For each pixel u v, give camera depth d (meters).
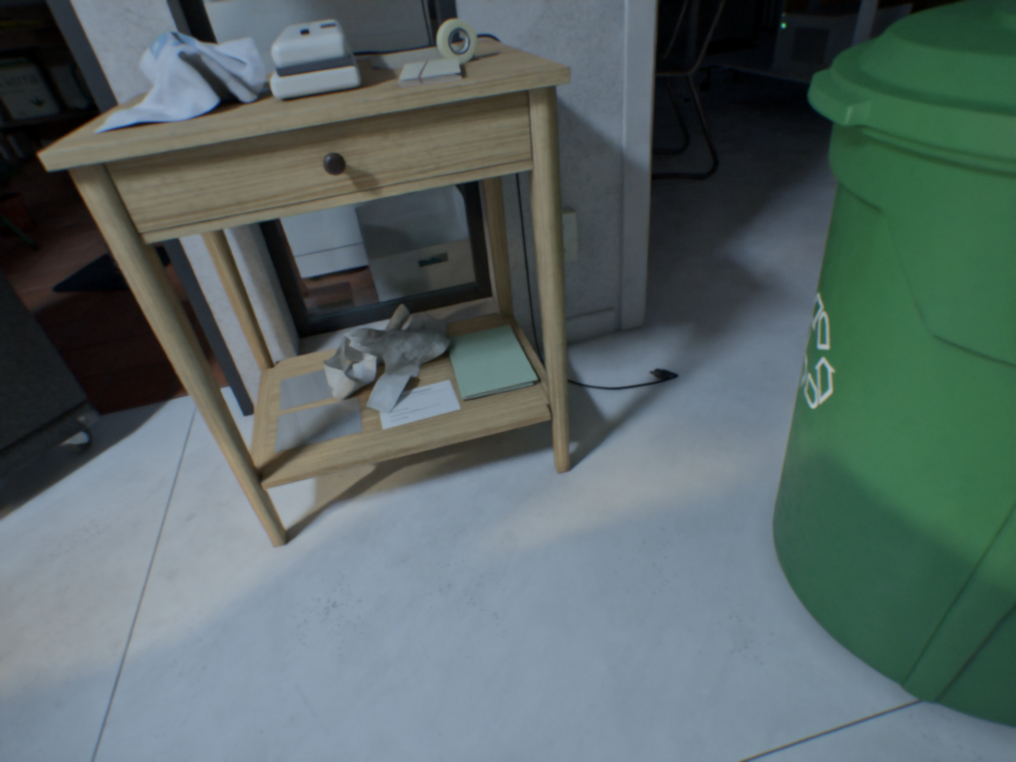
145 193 0.699
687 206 2.196
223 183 0.714
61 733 0.843
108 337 1.845
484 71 0.755
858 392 0.634
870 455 0.643
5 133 4.027
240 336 1.307
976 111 0.415
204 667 0.900
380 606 0.956
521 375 1.138
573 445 1.216
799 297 1.589
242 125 0.669
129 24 0.958
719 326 1.515
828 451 0.713
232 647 0.923
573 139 1.244
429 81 0.724
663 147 2.838
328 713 0.824
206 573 1.047
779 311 1.543
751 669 0.810
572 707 0.796
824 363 0.694
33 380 1.187
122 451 1.362
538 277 0.923
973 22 0.548
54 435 1.248
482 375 1.152
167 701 0.863
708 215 2.107
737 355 1.405
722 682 0.800
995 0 0.636
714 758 0.728
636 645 0.857
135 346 1.775
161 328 0.793
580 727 0.774
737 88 3.709
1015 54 0.425
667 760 0.732
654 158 2.711
